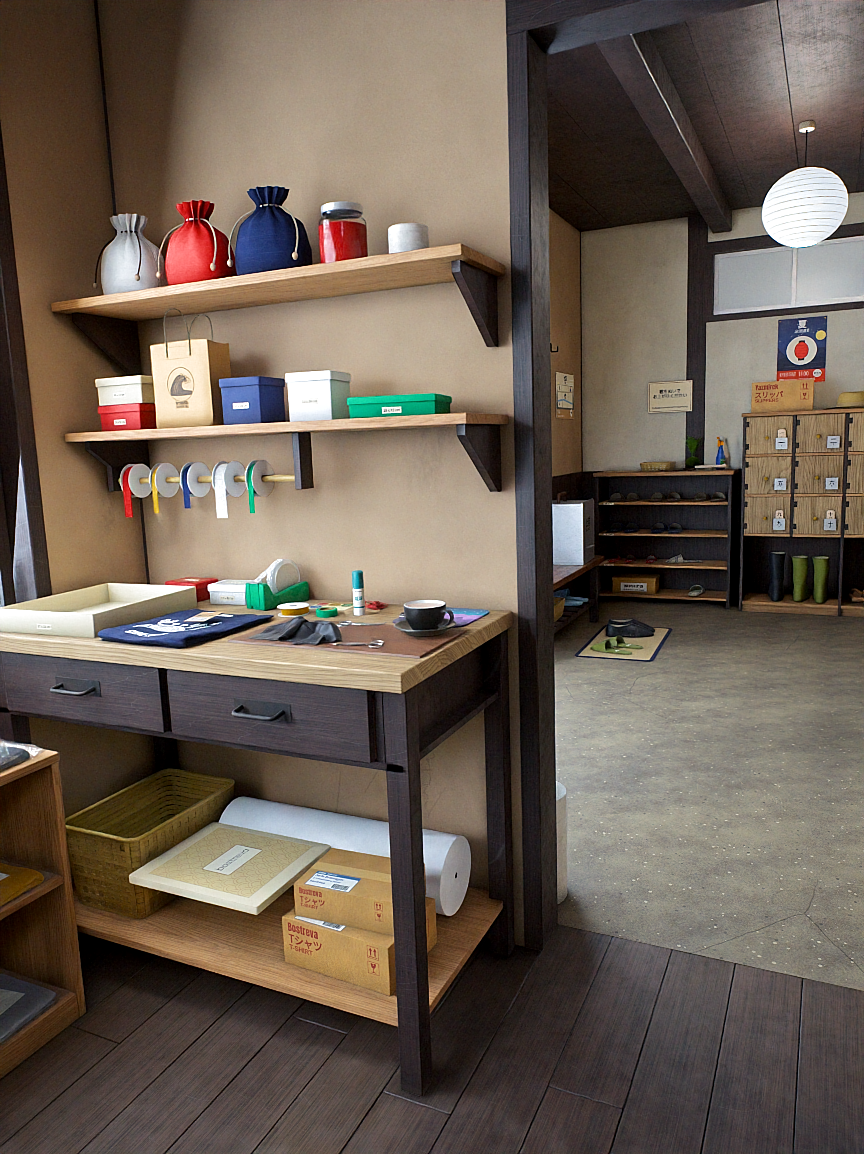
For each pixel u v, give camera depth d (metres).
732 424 5.701
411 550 1.917
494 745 1.845
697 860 2.322
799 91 3.606
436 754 1.974
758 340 5.550
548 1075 1.558
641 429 5.963
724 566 5.597
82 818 1.984
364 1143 1.421
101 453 2.056
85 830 1.879
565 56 3.192
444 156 1.738
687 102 3.682
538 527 1.795
